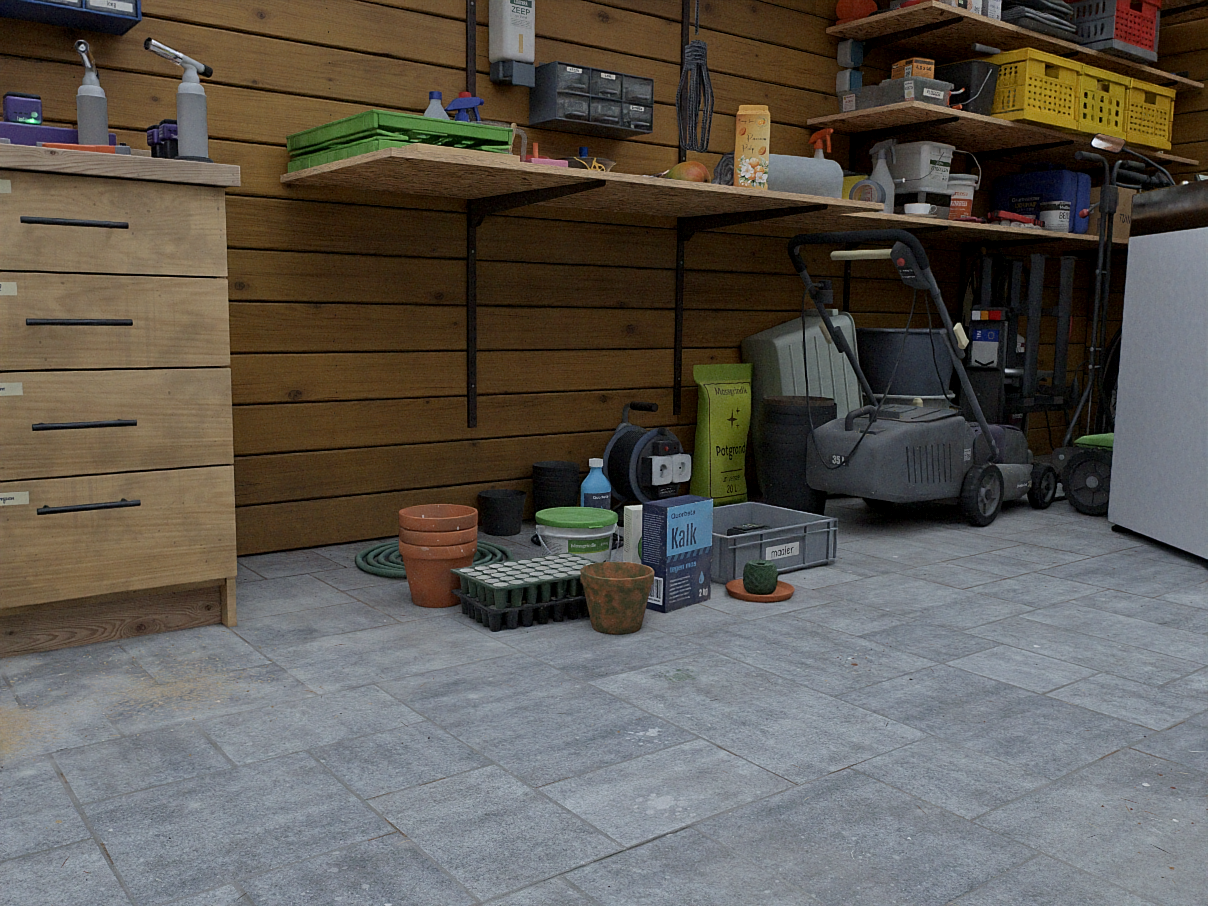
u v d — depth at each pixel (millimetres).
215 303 2026
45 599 1904
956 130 3832
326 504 2835
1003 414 3897
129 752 1528
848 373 3629
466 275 3015
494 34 2938
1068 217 4116
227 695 1759
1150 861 1262
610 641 2075
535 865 1232
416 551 2250
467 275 3013
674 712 1712
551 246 3177
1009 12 3750
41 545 1890
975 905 1163
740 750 1567
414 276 2917
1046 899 1176
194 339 2010
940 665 1962
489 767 1495
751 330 3720
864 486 2996
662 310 3469
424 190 2783
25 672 1854
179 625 2109
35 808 1355
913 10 3470
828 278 3931
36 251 1834
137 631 2062
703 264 3551
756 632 2148
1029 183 4298
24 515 1868
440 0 2874
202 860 1233
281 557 2732
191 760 1504
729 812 1372
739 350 3696
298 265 2718
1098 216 4329
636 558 2440
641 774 1479
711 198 2875
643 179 2563
